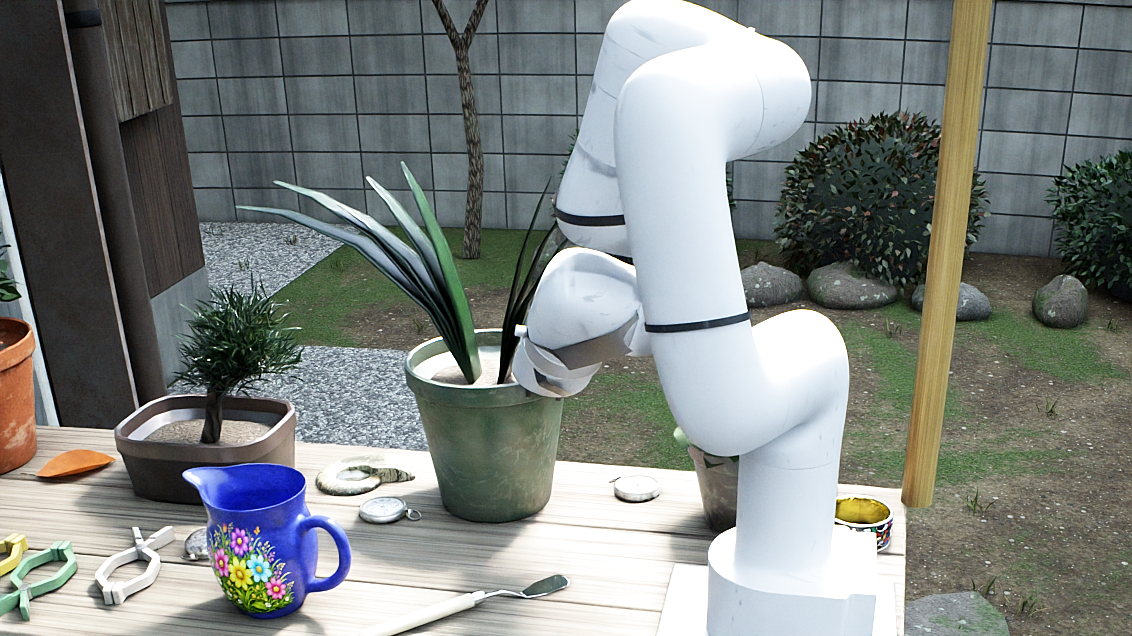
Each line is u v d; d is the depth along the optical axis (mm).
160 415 1417
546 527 1282
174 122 4604
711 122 782
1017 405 4437
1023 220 5973
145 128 4422
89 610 1167
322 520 1092
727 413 854
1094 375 4682
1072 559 3489
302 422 4430
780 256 6064
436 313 1221
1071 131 5699
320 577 1211
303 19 6232
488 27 6059
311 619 1143
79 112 1810
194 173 6825
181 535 1289
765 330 900
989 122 5768
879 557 1215
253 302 1319
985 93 5708
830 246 5429
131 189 4390
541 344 1071
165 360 4763
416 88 6304
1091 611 3254
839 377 930
